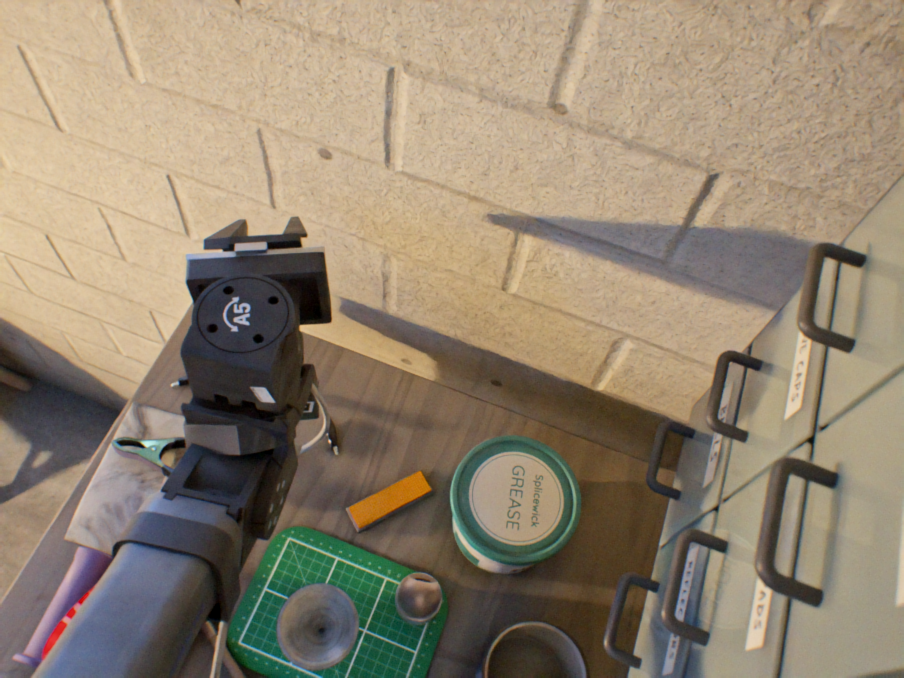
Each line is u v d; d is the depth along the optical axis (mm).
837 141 502
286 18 587
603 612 742
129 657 364
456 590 742
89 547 736
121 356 1407
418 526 768
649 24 482
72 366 1576
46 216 1032
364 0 547
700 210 595
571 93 548
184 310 1125
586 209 641
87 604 387
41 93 793
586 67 525
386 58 584
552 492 701
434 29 545
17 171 955
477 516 685
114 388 1598
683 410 849
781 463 309
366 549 754
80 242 1061
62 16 680
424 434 815
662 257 656
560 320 791
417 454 804
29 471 1664
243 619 713
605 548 772
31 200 1008
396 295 869
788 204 559
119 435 789
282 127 697
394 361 1011
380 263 826
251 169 769
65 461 1681
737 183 561
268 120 696
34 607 707
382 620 721
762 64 477
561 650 687
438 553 757
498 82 564
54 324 1395
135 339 1304
